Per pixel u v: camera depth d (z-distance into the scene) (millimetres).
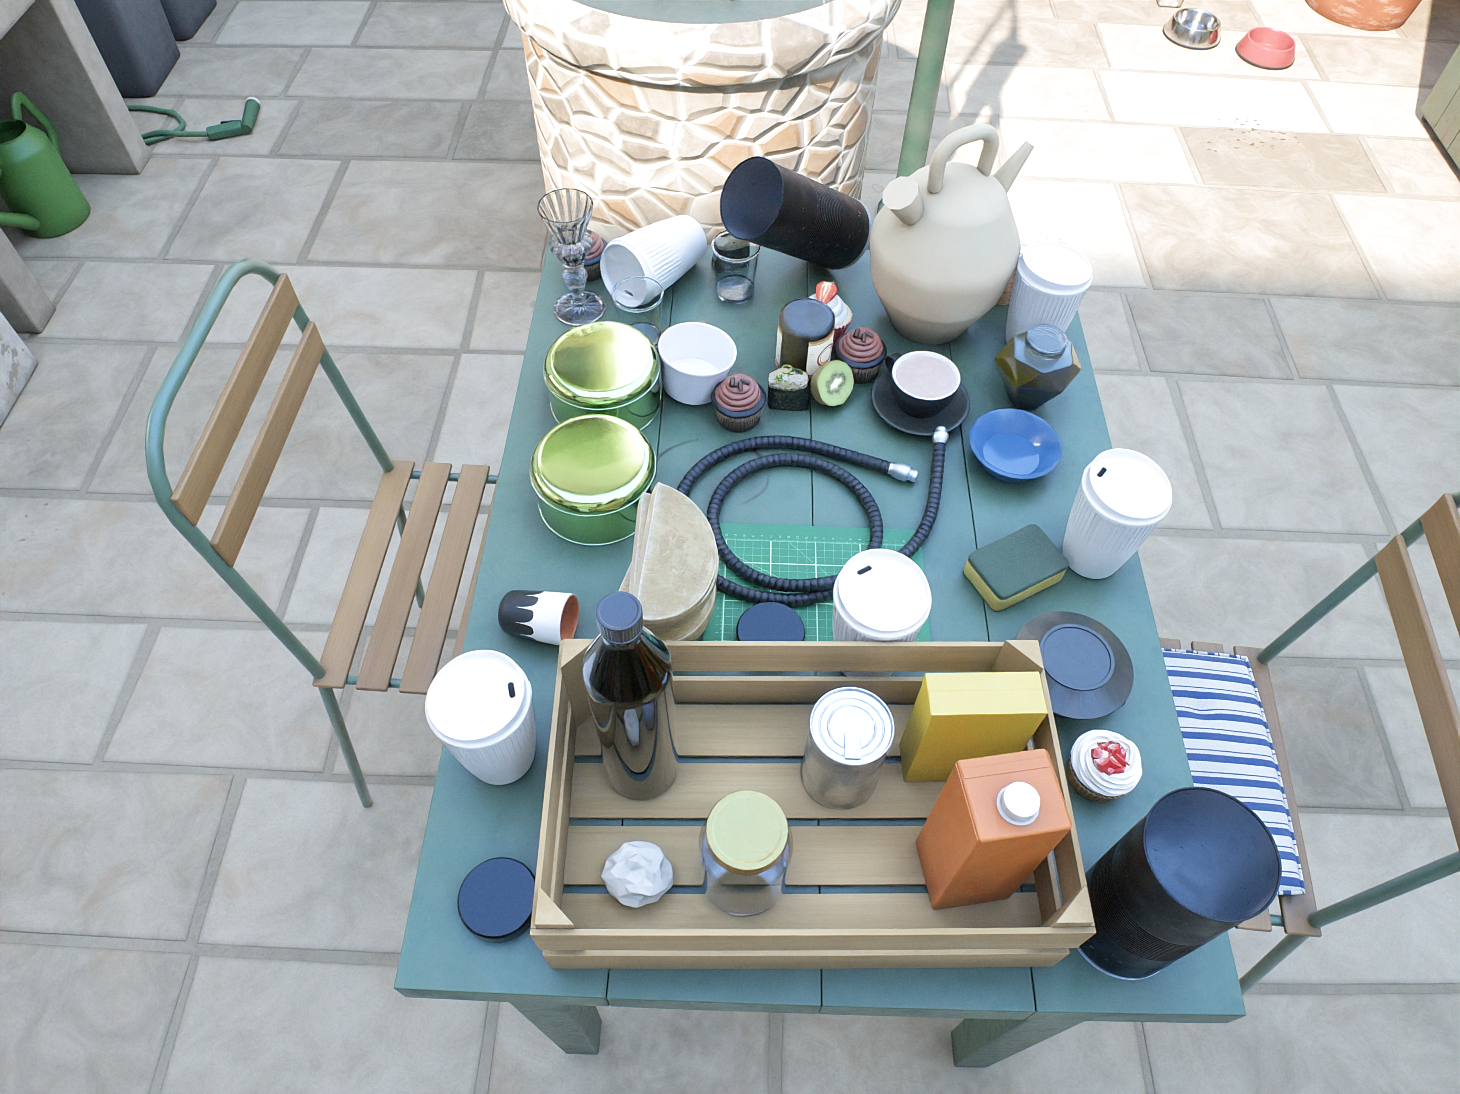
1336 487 2141
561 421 1204
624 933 760
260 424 2199
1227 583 1994
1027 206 2686
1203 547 2044
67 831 1669
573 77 1967
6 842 1655
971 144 2848
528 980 851
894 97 2982
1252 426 2240
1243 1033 1515
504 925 861
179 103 2934
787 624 1035
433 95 2957
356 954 1569
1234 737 1269
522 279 2486
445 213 2633
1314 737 1802
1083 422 1230
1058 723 997
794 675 1024
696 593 905
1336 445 2211
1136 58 3143
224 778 1729
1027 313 1223
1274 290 2510
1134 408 2264
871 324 1324
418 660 1352
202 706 1806
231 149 2793
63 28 2375
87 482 2105
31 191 2454
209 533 2028
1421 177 2810
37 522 2038
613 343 1190
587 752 966
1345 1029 1518
